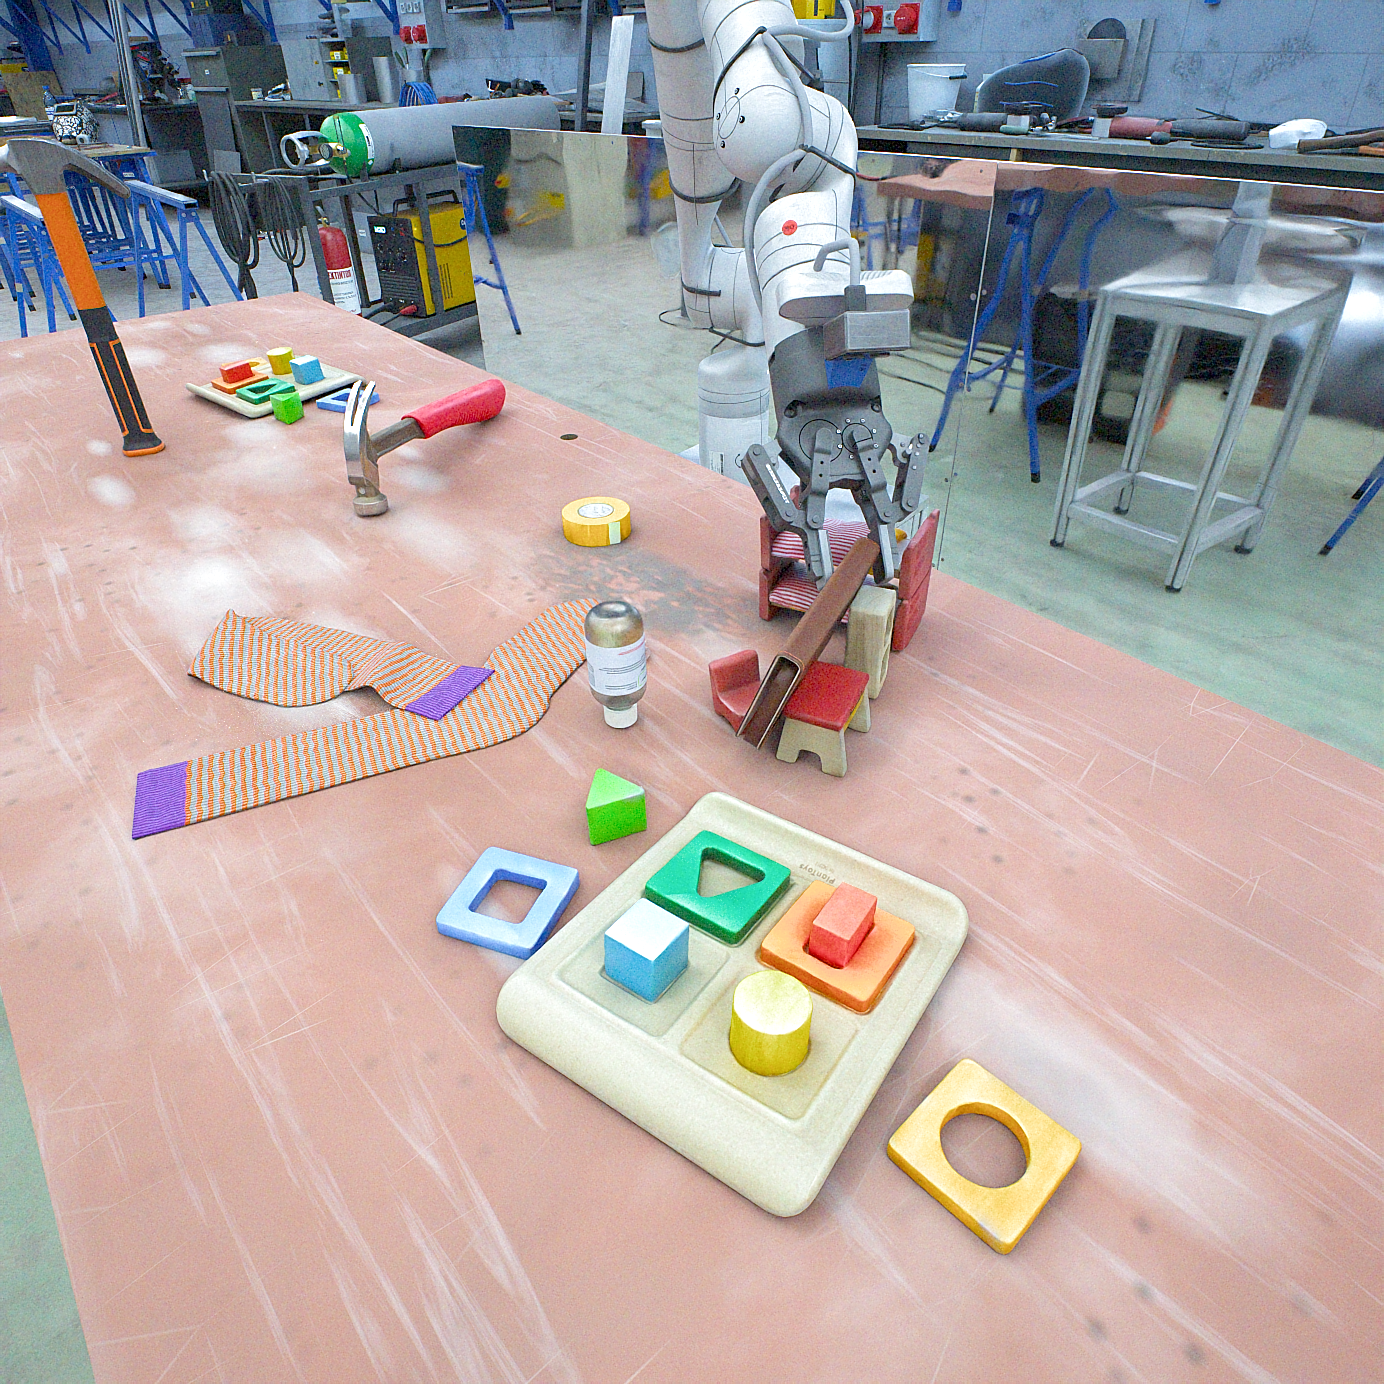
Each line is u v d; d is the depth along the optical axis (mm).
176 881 528
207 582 825
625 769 603
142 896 519
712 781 591
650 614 763
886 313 549
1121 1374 324
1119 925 490
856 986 434
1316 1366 324
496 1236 367
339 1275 356
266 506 960
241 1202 379
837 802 573
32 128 5877
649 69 4854
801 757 610
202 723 652
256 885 524
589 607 767
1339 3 2833
